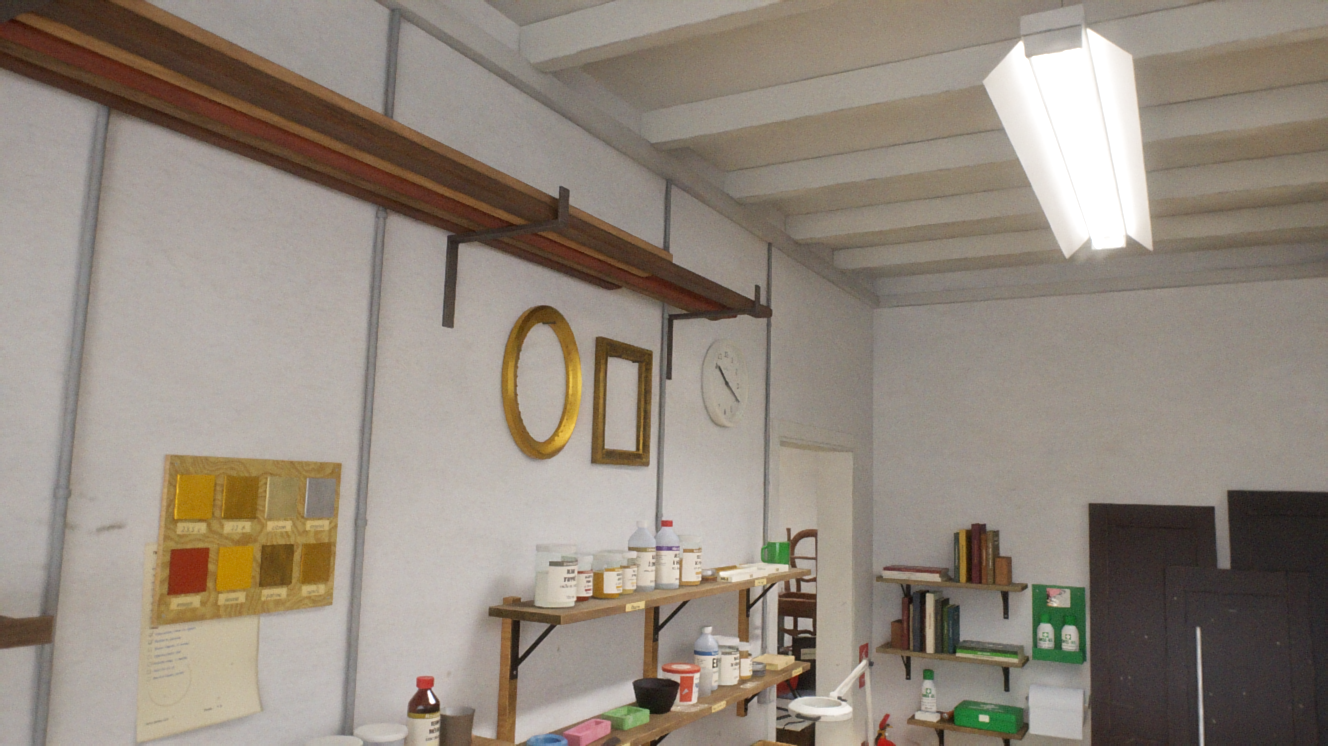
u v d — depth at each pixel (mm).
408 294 1882
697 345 3011
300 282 1648
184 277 1452
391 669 1803
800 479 7172
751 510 3340
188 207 1462
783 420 3605
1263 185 2918
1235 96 2476
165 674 1398
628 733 2203
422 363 1910
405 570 1846
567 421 2325
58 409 1277
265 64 1273
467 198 1728
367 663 1751
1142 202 2450
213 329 1494
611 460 2480
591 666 2410
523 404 2201
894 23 2173
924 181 3274
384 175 1604
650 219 2769
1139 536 4012
